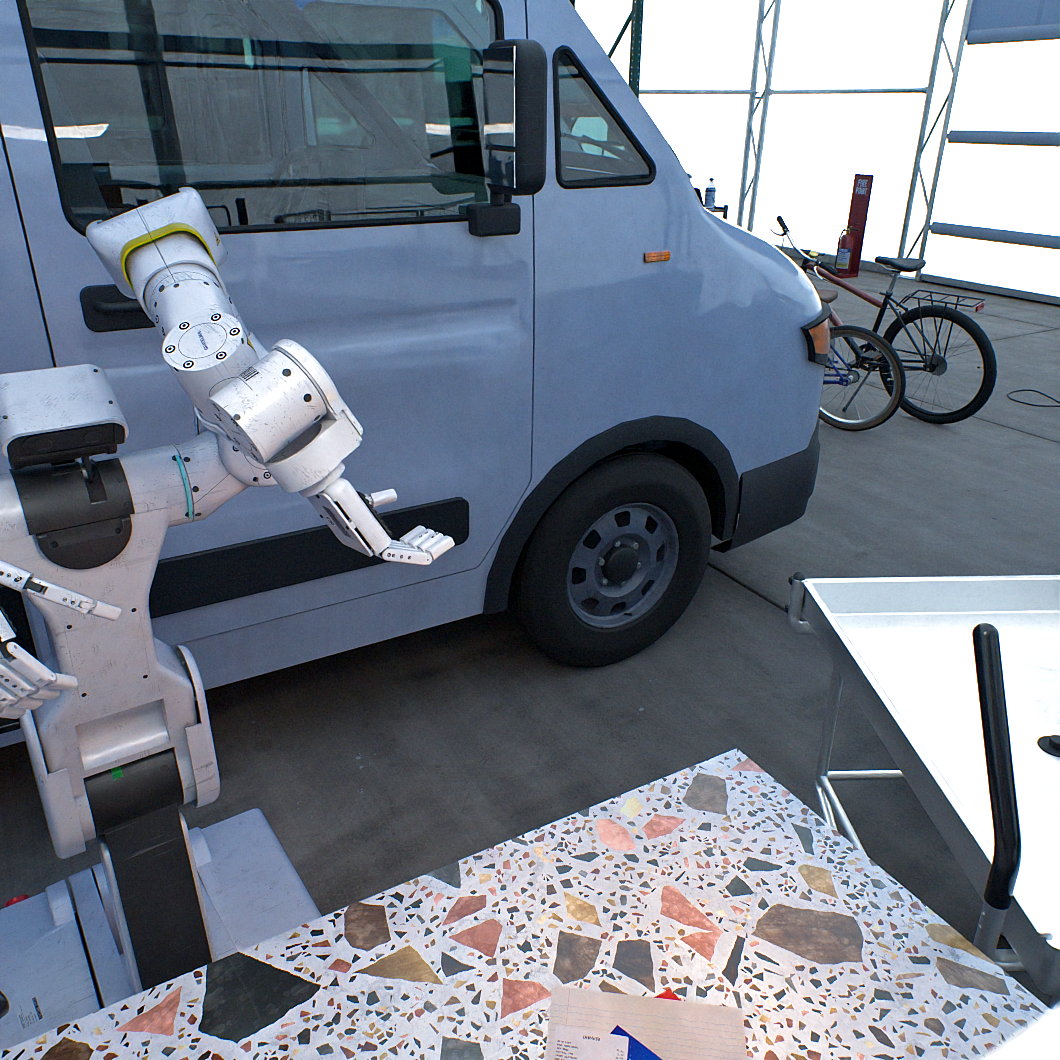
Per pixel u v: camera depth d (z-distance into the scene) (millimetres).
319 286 2054
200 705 1301
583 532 2757
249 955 1094
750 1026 1016
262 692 2908
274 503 2196
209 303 913
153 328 1911
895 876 2243
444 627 3271
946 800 1341
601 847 1251
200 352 870
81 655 1170
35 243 1761
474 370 2328
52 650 1199
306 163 3274
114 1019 1021
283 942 1110
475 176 3594
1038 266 8513
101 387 1062
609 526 2839
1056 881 1319
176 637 2210
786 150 10922
